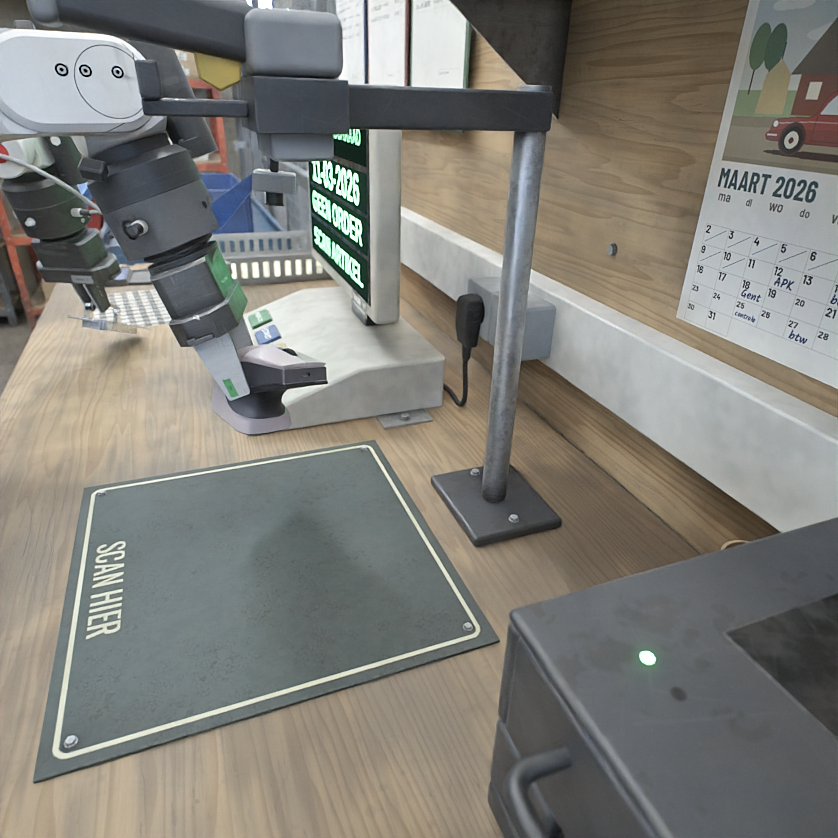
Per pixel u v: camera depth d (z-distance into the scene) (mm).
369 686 452
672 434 561
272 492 661
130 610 507
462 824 368
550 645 282
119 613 503
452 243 951
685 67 530
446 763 402
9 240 3292
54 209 816
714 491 569
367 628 497
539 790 304
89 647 472
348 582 543
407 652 477
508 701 323
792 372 477
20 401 838
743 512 541
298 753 405
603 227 663
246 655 470
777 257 473
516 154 490
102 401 846
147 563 557
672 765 232
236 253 1561
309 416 789
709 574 328
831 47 413
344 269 864
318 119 391
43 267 891
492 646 488
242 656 469
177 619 500
